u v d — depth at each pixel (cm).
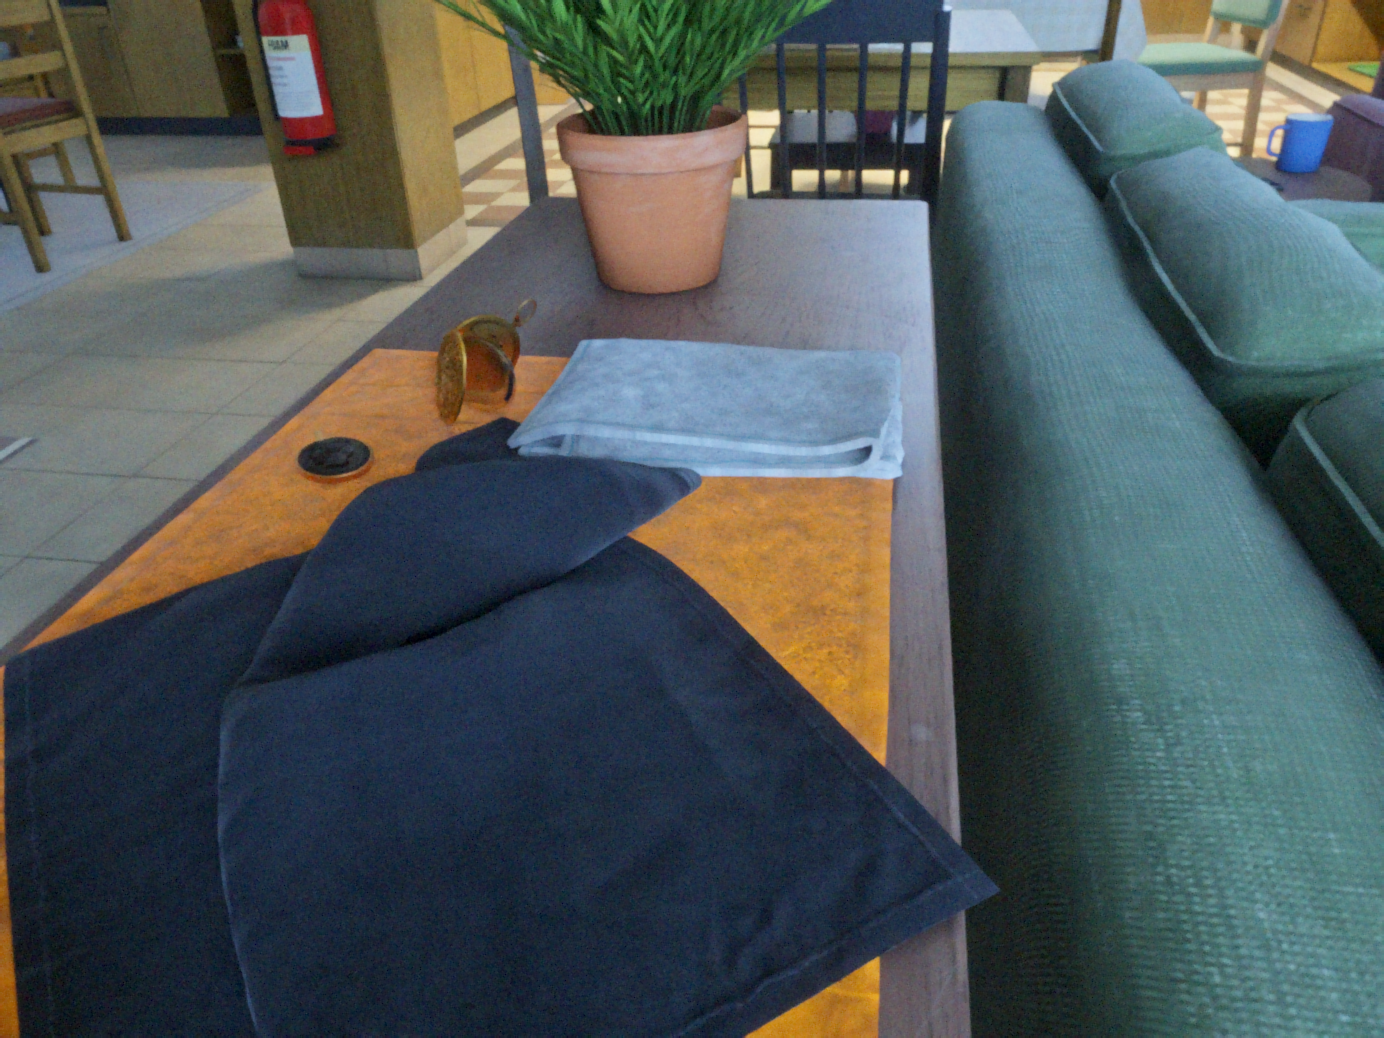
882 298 62.5
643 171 58.7
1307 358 53.8
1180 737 33.9
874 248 71.2
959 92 204.8
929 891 25.1
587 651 32.3
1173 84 350.7
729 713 30.6
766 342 57.0
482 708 29.4
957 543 68.5
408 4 303.9
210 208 410.0
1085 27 328.4
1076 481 48.7
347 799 26.6
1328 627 38.5
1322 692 35.0
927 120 167.5
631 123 62.8
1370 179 199.8
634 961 23.4
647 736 29.9
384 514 34.8
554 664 31.4
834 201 82.1
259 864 25.1
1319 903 28.3
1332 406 46.3
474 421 48.6
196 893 25.6
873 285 64.6
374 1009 22.2
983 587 54.4
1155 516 44.9
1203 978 27.0
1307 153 194.7
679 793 27.9
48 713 30.9
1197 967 27.3
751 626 34.4
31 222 335.6
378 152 305.2
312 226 321.1
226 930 24.7
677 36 55.3
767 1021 22.2
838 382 47.4
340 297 313.7
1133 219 77.7
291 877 24.8
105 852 26.8
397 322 61.6
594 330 59.4
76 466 223.0
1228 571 41.3
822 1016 22.4
